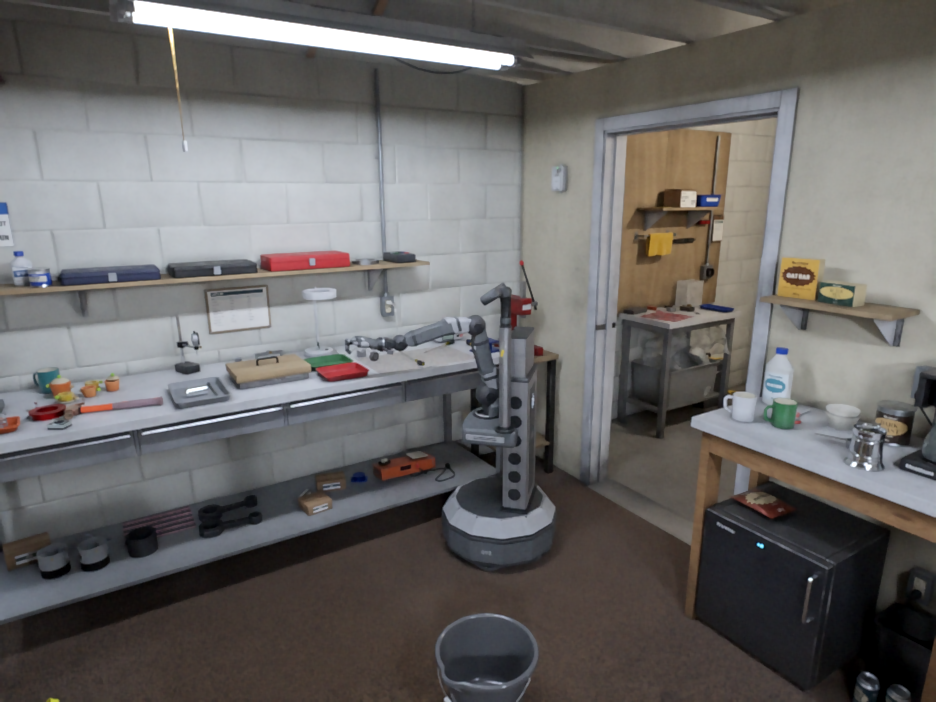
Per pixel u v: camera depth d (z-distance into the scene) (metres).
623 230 4.306
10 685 2.157
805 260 2.221
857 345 2.218
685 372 4.368
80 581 2.421
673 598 2.603
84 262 2.629
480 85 3.474
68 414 2.234
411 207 3.406
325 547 2.999
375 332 3.451
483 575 2.769
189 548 2.646
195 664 2.249
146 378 2.750
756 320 2.534
